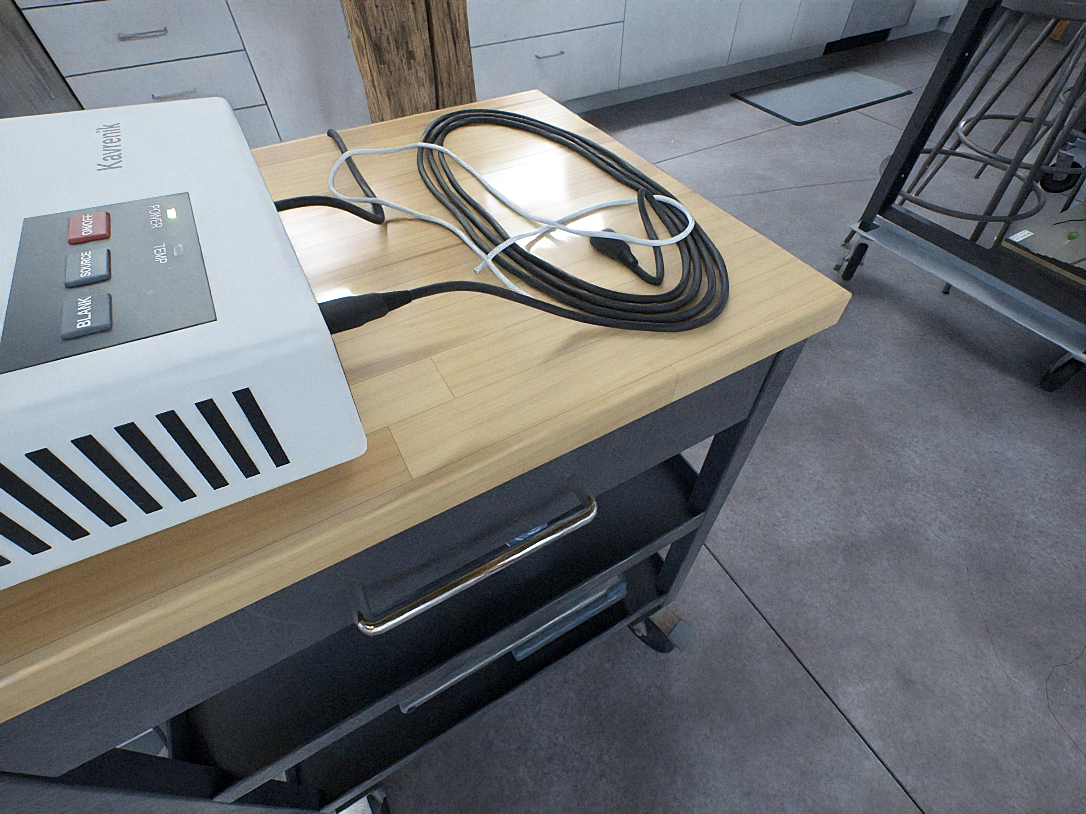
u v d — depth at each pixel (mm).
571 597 554
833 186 2112
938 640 968
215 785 444
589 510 345
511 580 580
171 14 1610
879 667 938
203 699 317
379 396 307
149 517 219
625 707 899
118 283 214
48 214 247
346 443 249
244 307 209
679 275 385
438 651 531
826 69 3037
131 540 224
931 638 970
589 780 832
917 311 1592
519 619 523
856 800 813
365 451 281
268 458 231
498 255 392
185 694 303
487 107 600
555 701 905
